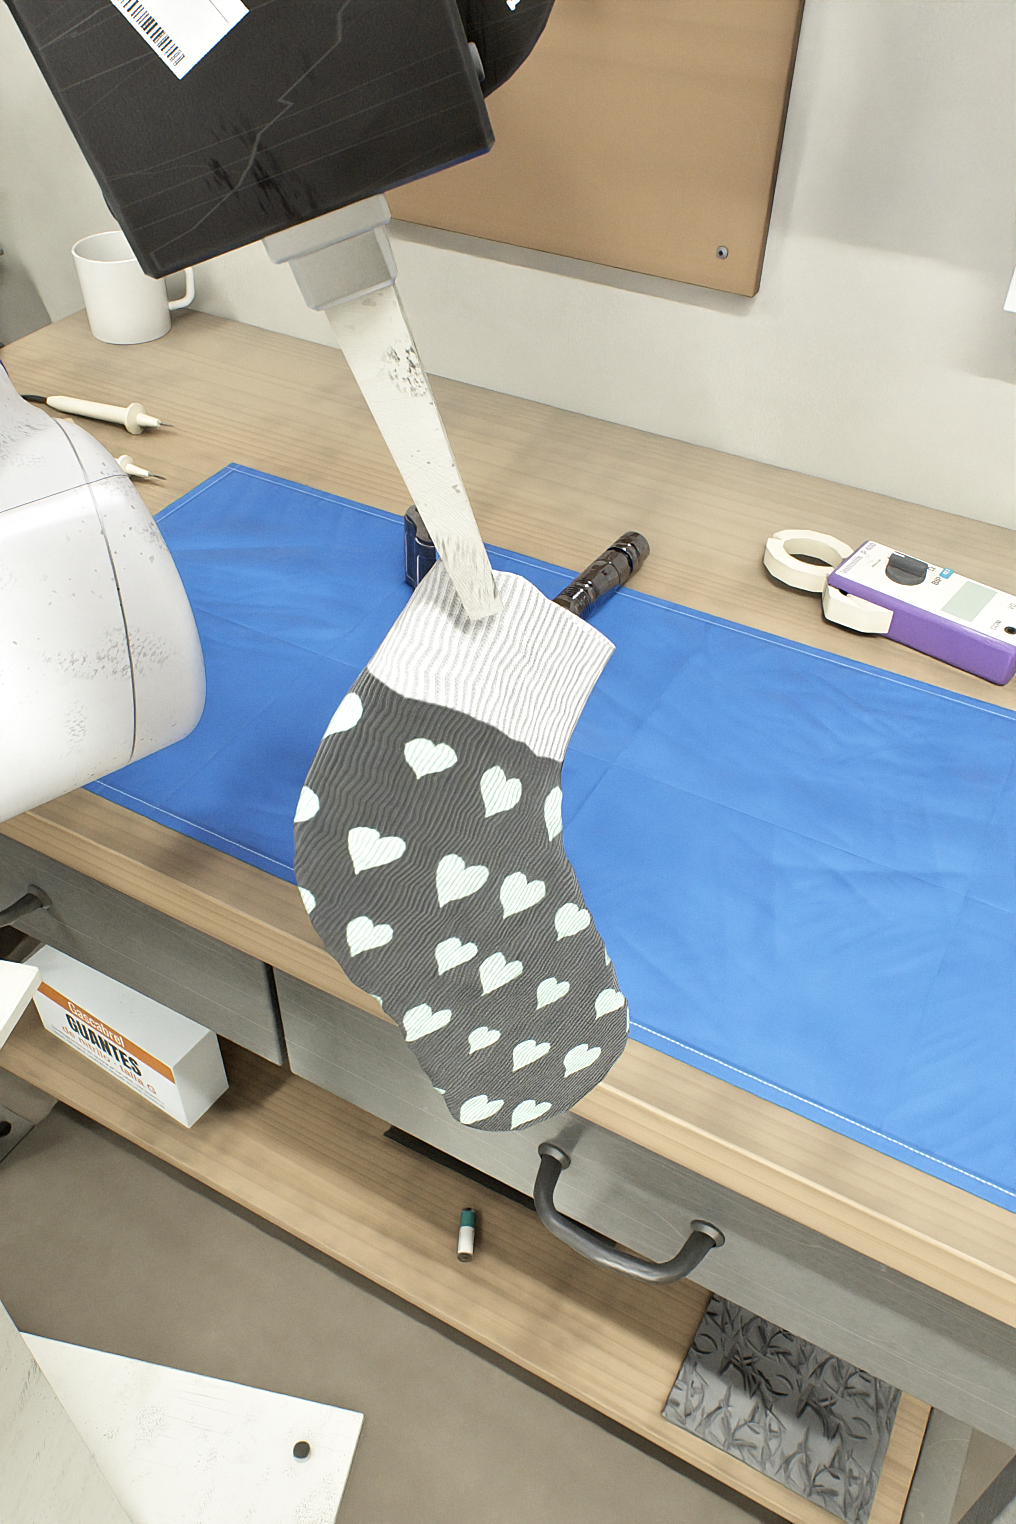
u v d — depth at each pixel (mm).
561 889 390
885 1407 1082
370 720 325
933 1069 599
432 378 1149
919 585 850
